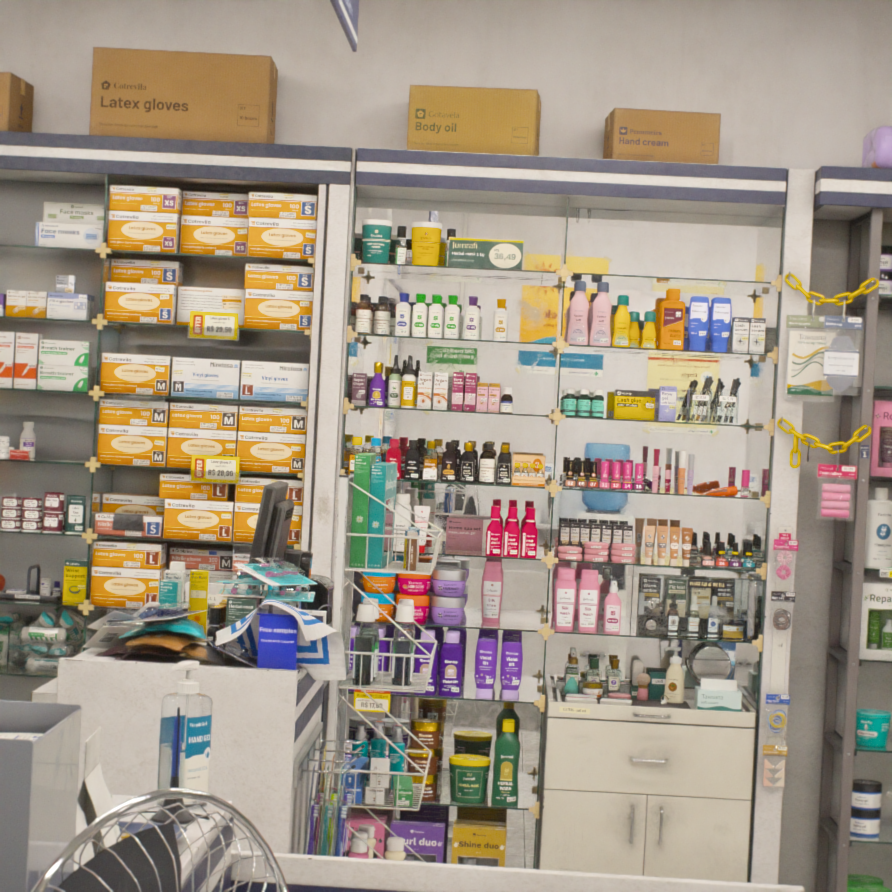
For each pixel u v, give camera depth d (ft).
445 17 21.388
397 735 16.853
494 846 20.438
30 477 21.493
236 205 20.683
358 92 21.421
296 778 14.047
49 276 21.463
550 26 21.360
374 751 16.975
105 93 20.447
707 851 20.273
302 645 14.279
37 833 6.800
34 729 7.473
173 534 20.490
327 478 20.294
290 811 13.849
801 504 21.312
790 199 20.187
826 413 21.294
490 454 20.548
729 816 20.263
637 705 20.540
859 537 19.968
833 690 21.203
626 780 20.285
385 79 21.412
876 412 20.105
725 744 20.255
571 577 20.467
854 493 21.297
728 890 10.753
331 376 20.281
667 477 20.596
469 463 20.417
